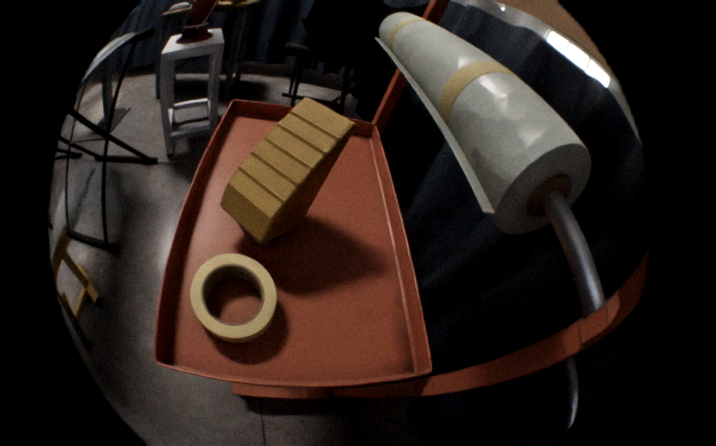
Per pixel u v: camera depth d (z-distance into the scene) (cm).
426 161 92.9
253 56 181.2
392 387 38.5
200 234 34.8
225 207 32.6
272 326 31.0
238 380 22.4
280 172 31.6
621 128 18.7
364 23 62.6
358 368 31.0
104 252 71.9
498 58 52.9
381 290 39.6
